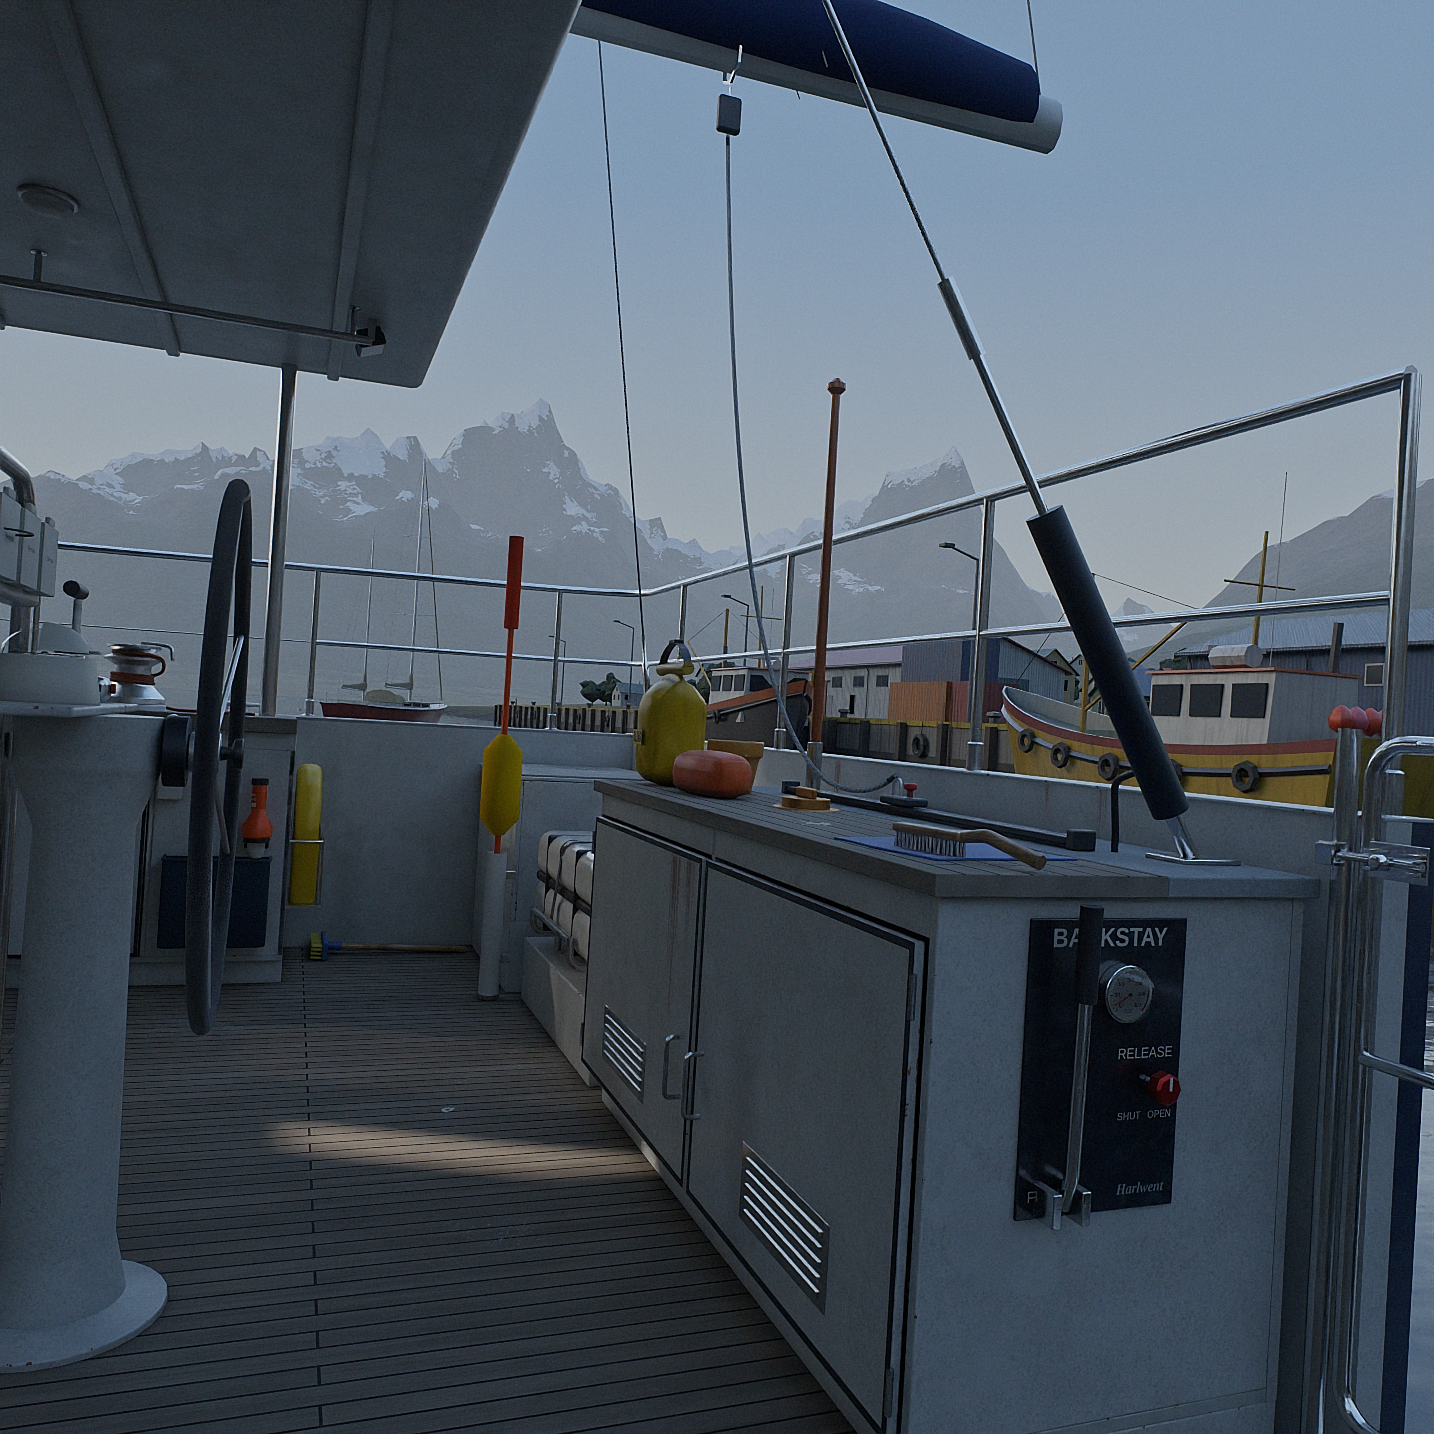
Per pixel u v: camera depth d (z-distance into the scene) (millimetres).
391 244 3155
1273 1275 1668
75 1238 1811
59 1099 1797
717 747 2791
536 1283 2062
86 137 2644
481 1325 1911
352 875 4794
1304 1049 1734
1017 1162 1506
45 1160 1791
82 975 1811
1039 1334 1525
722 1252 2205
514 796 4034
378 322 3812
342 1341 1838
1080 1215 1489
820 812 2363
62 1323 1785
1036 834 1953
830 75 3487
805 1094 1753
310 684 5056
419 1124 2807
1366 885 1591
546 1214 2348
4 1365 1701
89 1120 1823
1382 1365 1637
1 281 3326
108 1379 1700
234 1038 3414
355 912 4800
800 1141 1760
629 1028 2633
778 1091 1847
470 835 4964
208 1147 2587
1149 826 2074
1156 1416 1596
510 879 4200
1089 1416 1556
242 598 2254
